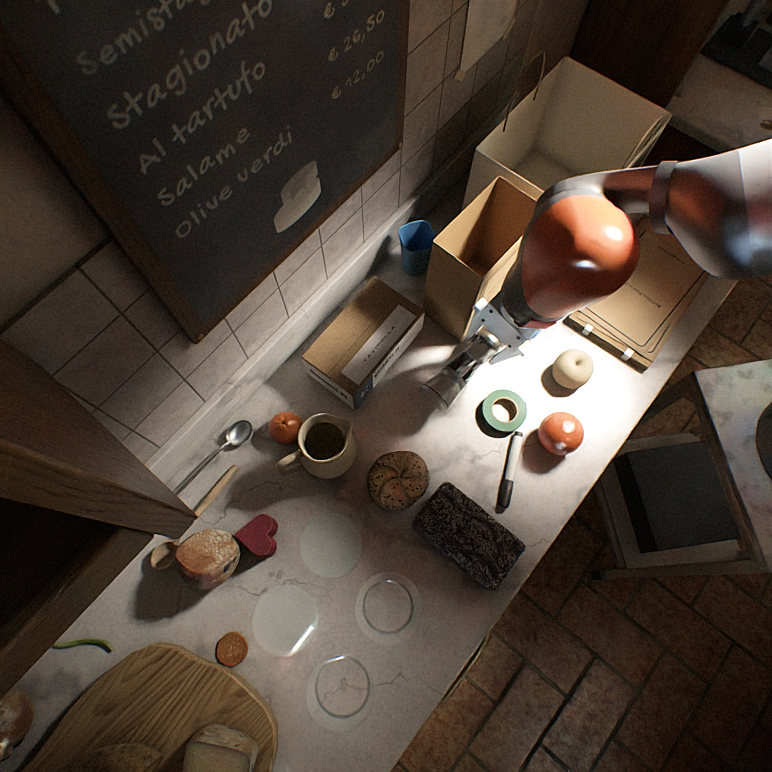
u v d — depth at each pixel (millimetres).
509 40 952
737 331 2009
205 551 845
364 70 656
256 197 645
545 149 1158
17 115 400
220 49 476
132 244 537
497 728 1591
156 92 453
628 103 960
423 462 912
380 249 1044
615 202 671
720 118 1200
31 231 467
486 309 816
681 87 1220
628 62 1186
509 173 893
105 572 418
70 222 492
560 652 1656
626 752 1564
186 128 501
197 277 651
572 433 885
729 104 1213
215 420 939
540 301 686
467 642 851
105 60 403
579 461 945
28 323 515
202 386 857
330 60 597
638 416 970
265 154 609
